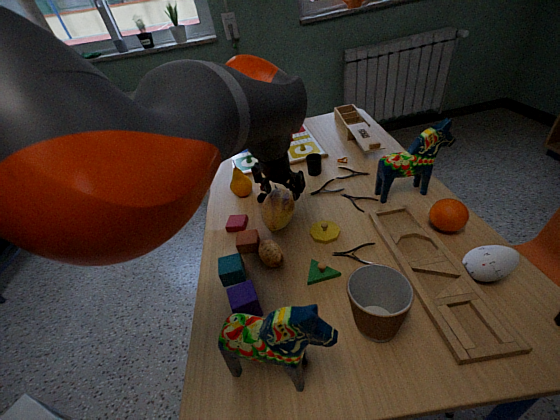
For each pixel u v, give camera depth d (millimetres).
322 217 790
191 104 293
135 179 198
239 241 715
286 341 389
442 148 2292
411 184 844
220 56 2130
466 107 2621
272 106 438
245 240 714
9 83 173
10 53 181
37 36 200
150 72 337
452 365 468
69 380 1291
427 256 630
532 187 1795
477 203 1757
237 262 645
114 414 1156
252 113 402
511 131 2325
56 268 1875
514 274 576
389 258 648
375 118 2444
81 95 192
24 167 169
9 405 1254
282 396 468
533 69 2350
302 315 365
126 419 1135
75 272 1819
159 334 1390
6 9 206
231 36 2006
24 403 526
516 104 2531
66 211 179
